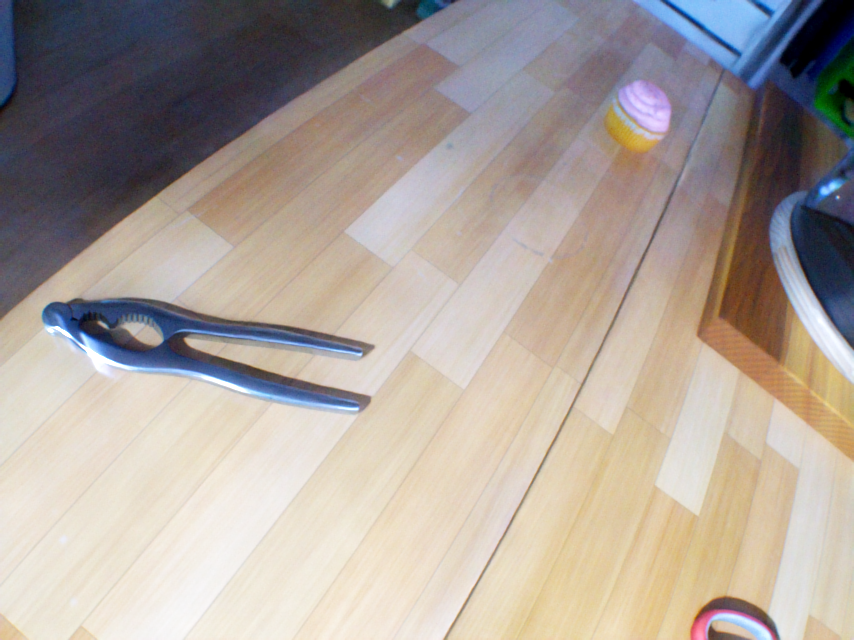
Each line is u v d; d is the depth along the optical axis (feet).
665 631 1.181
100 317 1.107
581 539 1.234
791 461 1.558
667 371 1.561
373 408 1.232
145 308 1.132
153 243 1.244
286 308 1.278
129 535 0.950
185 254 1.258
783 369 1.587
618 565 1.230
